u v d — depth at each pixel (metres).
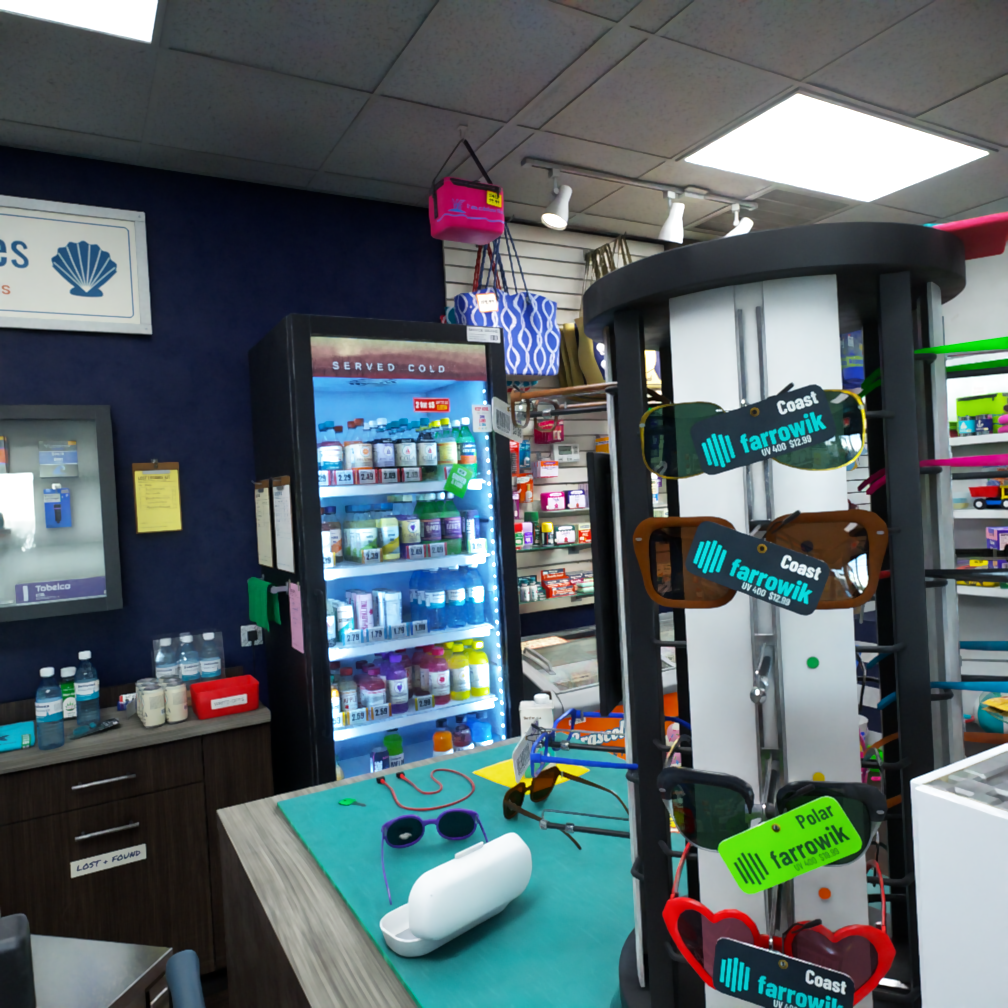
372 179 3.002
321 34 2.061
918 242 0.516
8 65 2.117
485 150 2.798
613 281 0.587
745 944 0.447
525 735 0.742
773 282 0.525
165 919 2.351
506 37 2.120
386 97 2.389
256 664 2.932
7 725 2.432
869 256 0.505
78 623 2.640
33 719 2.554
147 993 1.306
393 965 0.816
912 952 0.532
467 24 2.051
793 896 0.534
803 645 0.526
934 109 2.677
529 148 2.818
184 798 2.384
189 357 2.835
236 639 2.898
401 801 1.253
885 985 0.631
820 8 2.064
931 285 0.556
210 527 2.860
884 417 0.519
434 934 0.796
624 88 2.426
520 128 2.644
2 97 2.275
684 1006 0.629
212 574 2.860
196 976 0.865
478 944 0.845
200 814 2.407
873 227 0.505
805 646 0.526
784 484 0.526
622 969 0.682
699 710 0.562
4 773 2.136
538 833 1.109
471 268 3.423
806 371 0.522
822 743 0.525
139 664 2.732
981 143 2.982
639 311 0.595
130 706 2.530
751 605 0.538
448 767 1.397
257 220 2.967
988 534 2.295
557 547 3.623
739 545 0.440
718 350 0.541
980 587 4.310
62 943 1.387
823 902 0.527
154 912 2.336
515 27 2.076
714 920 0.476
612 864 1.006
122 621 2.707
